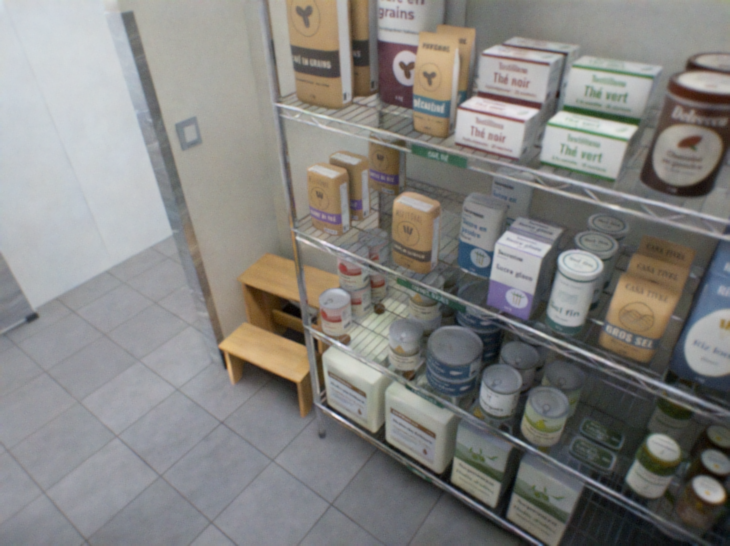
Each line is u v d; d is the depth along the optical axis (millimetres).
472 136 978
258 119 2013
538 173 914
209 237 2024
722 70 798
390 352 1525
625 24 1119
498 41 1304
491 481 1525
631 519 1775
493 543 1724
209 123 1837
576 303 1036
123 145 2840
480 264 1237
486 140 964
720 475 1125
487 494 1574
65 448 2065
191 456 2020
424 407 1574
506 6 1250
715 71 795
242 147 1998
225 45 1777
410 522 1788
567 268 1006
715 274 886
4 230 2508
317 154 1924
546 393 1302
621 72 854
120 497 1892
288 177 1365
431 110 1016
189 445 2060
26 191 2526
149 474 1963
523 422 1332
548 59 921
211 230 2019
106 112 2703
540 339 1453
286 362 2078
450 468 1947
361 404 1758
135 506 1863
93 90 2611
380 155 1534
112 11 1484
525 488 1435
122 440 2087
